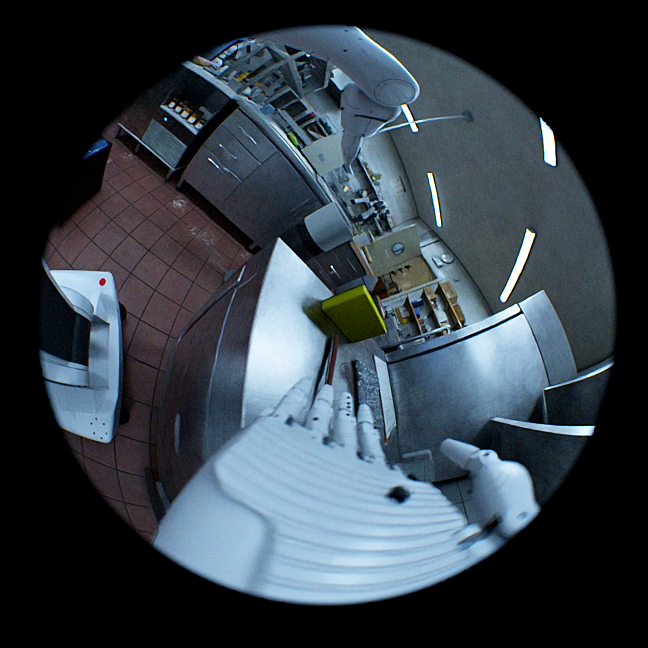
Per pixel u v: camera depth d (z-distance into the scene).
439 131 0.875
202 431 0.134
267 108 0.499
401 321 2.871
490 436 0.328
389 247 3.155
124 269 0.405
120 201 0.283
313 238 0.804
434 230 3.254
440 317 2.270
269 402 0.143
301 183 0.927
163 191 0.603
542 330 0.324
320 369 0.244
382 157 2.534
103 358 0.170
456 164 1.118
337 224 0.741
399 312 2.973
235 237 1.294
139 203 0.434
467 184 1.197
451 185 1.558
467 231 1.858
